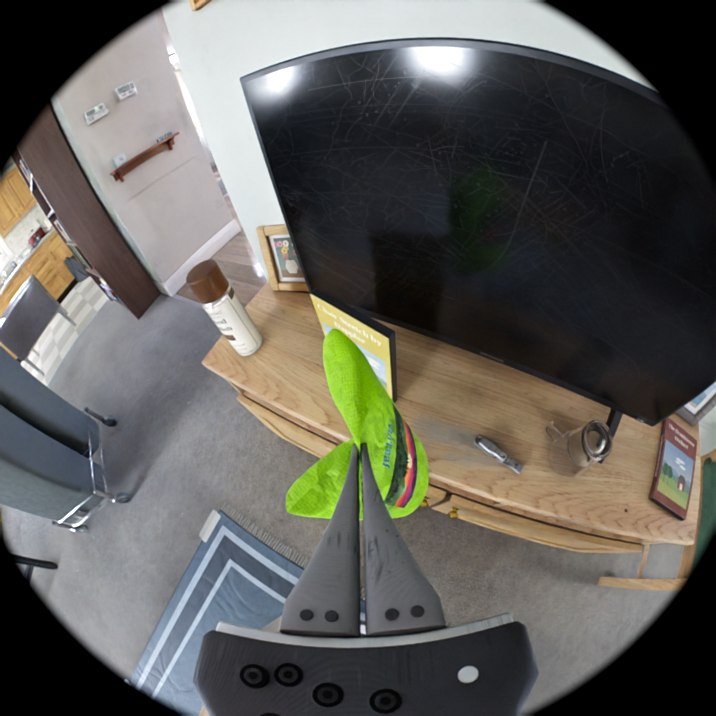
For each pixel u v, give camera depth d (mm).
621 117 93
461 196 250
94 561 725
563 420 403
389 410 243
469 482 382
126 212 1168
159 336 1508
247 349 561
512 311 333
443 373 493
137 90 771
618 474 321
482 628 54
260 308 653
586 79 88
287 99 228
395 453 233
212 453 1045
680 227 117
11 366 536
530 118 147
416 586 73
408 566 82
